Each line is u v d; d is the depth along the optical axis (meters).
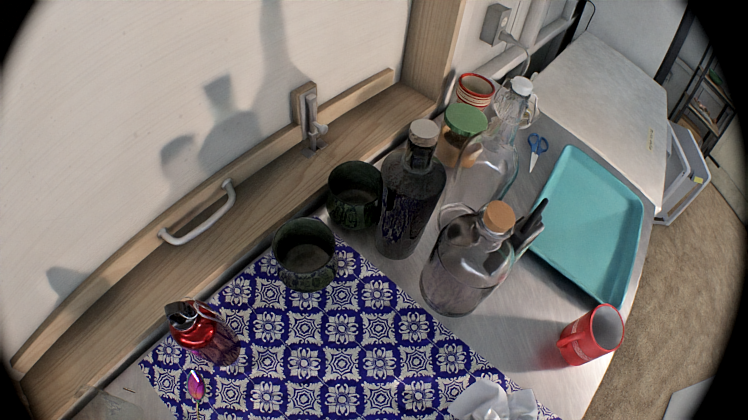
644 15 1.114
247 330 0.493
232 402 0.429
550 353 0.490
